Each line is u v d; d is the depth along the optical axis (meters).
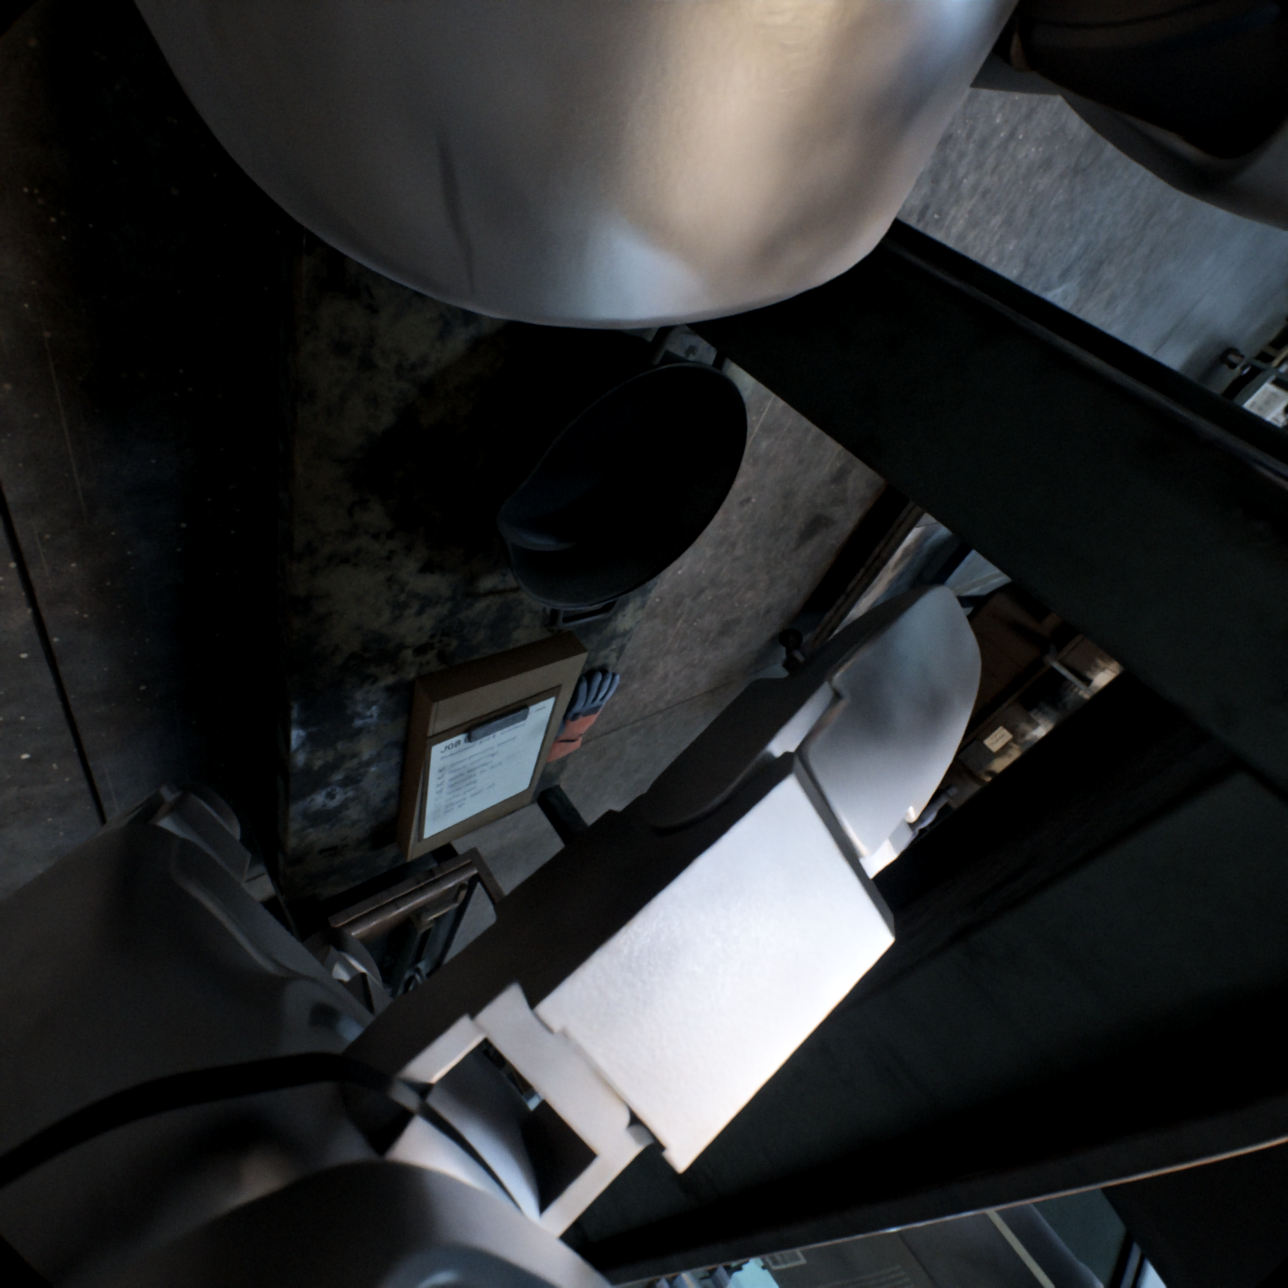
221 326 0.652
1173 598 0.144
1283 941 0.147
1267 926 0.149
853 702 0.079
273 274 0.649
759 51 0.055
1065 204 1.537
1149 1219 0.292
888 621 0.086
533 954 0.064
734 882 0.064
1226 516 0.135
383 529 0.658
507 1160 0.064
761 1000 0.066
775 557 1.948
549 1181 0.067
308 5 0.061
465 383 0.598
